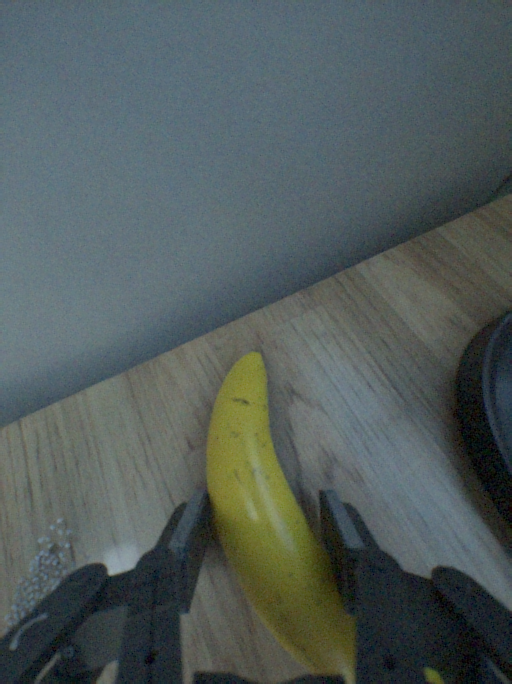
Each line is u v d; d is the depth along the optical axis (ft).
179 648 0.171
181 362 0.546
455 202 0.838
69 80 0.242
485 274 0.643
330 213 0.579
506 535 0.417
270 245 0.569
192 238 0.453
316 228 0.599
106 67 0.247
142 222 0.386
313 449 0.472
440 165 0.633
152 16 0.235
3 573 0.400
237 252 0.537
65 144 0.276
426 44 0.376
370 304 0.607
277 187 0.452
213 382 0.527
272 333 0.575
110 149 0.298
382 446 0.474
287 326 0.582
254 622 0.374
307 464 0.462
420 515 0.429
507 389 0.466
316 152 0.433
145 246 0.422
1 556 0.409
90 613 0.224
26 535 0.420
